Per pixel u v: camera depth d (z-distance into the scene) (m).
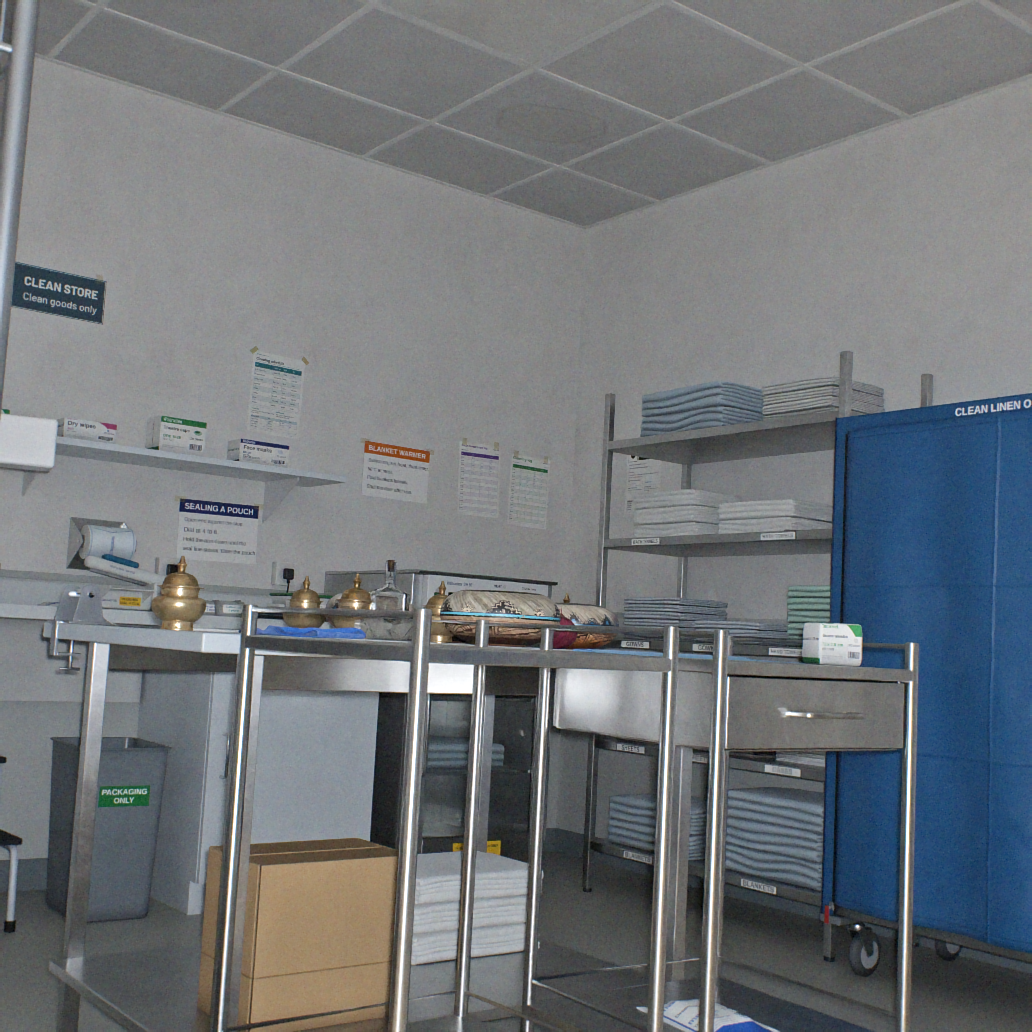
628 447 4.608
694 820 4.246
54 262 4.209
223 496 4.539
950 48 3.816
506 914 2.682
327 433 4.807
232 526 4.550
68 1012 2.451
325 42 3.995
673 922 2.520
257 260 4.661
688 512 4.435
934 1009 3.244
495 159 4.891
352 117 4.565
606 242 5.520
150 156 4.428
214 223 4.564
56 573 4.166
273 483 4.583
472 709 2.133
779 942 3.907
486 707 3.086
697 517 4.420
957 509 3.317
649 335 5.241
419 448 5.057
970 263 4.075
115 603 4.038
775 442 4.329
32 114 4.187
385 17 3.812
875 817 3.397
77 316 4.245
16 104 1.253
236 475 4.488
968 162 4.119
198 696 3.941
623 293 5.397
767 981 3.433
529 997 2.172
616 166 4.896
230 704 3.898
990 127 4.067
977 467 3.278
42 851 4.103
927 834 3.296
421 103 4.414
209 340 4.532
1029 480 3.177
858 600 3.531
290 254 4.745
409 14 3.779
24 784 4.078
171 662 2.615
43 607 3.521
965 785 3.229
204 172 4.549
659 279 5.228
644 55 3.967
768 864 3.964
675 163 4.834
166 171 4.462
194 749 3.925
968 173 4.115
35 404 4.152
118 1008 2.158
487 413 5.270
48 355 4.184
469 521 5.190
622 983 2.492
